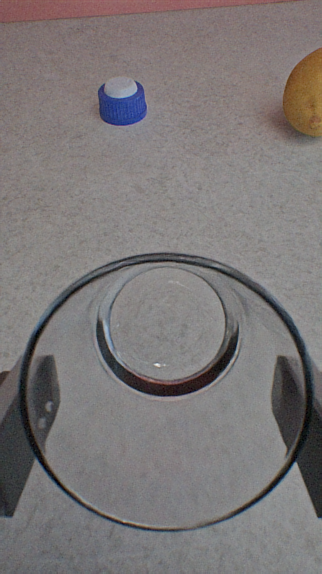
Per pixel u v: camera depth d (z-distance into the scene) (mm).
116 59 488
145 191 333
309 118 333
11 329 254
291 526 184
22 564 178
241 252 288
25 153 372
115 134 387
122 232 304
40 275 281
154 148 371
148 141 378
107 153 368
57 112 416
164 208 320
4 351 244
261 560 176
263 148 365
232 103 416
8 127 401
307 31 518
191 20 554
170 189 334
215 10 573
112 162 360
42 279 278
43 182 345
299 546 179
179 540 182
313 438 85
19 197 334
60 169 356
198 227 305
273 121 392
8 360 240
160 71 465
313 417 85
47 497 194
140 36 527
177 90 436
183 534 183
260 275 274
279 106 409
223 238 297
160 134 385
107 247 295
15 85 455
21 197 334
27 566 178
